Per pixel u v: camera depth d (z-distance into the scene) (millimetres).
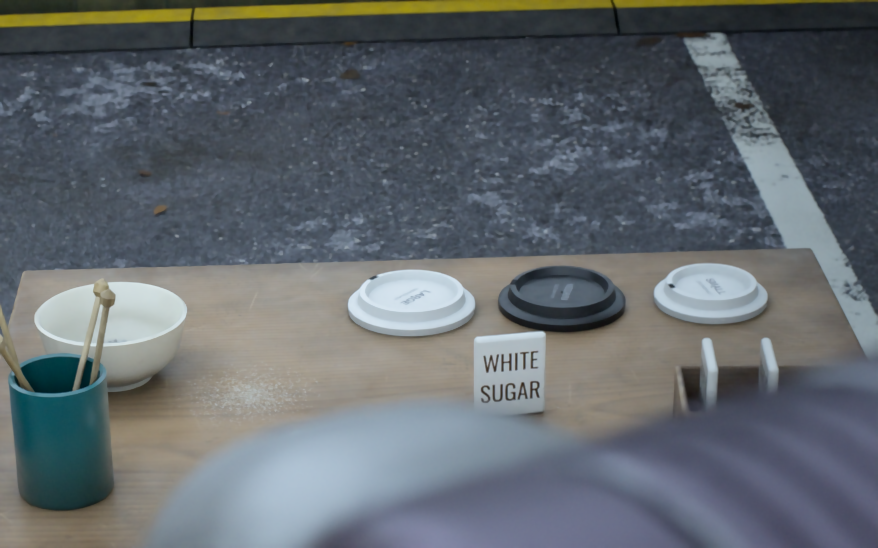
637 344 1694
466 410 291
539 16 5424
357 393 1646
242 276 1849
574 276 1786
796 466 210
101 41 5468
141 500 1519
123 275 1864
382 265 1854
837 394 223
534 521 203
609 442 222
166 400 1653
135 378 1650
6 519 1504
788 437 214
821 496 206
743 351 1672
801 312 1728
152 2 5660
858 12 5362
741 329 1707
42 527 1492
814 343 1677
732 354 1669
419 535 205
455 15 5445
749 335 1696
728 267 1772
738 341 1688
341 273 1844
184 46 5437
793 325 1707
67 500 1507
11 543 1475
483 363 1581
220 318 1777
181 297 1818
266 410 1630
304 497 276
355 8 5510
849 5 5379
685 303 1730
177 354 1722
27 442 1499
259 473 287
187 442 1591
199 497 297
